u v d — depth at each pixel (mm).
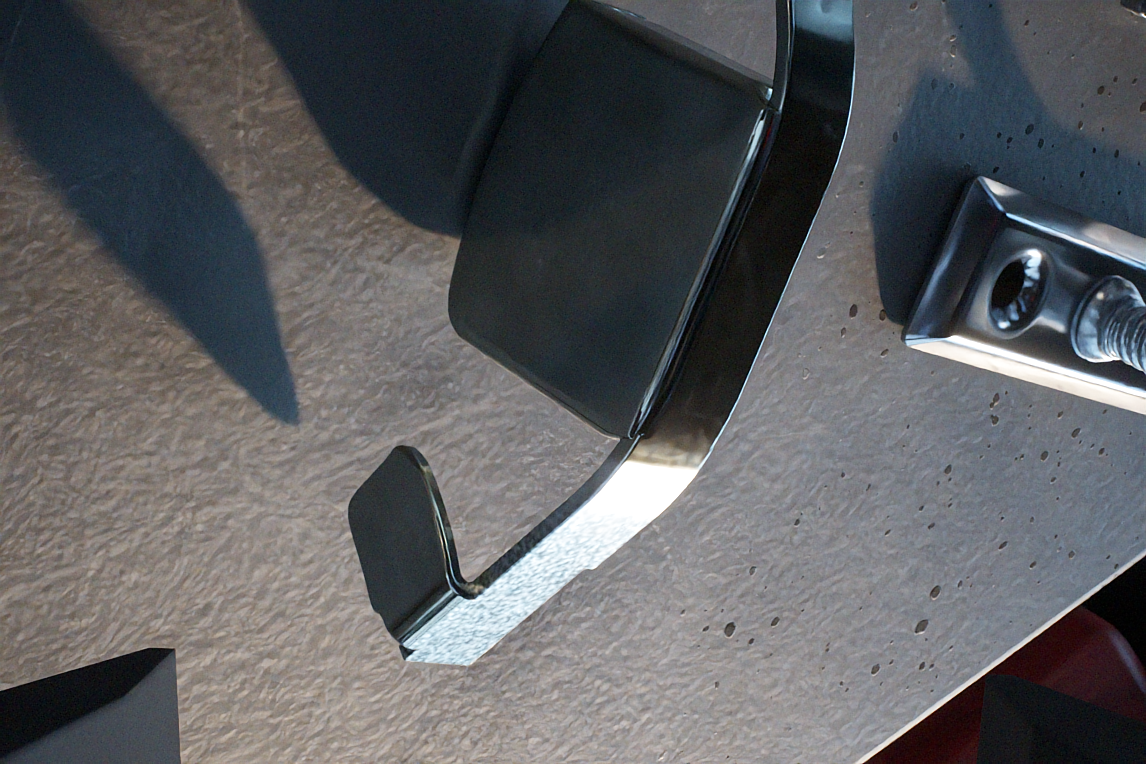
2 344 200
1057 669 1558
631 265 207
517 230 218
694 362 204
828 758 290
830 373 264
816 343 260
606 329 208
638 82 210
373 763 244
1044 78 266
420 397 229
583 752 263
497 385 235
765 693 278
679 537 259
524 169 218
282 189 211
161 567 219
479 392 234
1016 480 292
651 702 267
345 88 211
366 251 219
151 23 196
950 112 259
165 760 142
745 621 271
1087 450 298
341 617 234
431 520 217
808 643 279
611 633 258
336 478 227
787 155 201
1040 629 308
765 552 268
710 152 203
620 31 212
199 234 207
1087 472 300
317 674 235
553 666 255
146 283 206
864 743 294
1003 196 265
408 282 223
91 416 208
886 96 252
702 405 207
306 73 208
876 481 275
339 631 235
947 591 292
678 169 205
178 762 147
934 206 263
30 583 210
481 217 221
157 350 209
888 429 273
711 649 269
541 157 217
